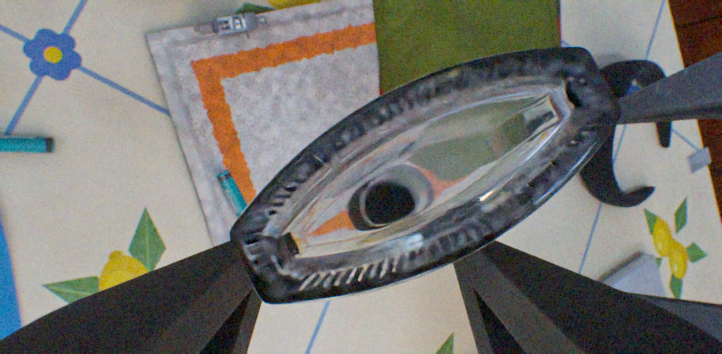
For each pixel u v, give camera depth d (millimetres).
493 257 118
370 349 506
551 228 607
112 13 416
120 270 415
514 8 585
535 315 94
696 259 718
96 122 410
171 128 433
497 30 571
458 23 550
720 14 1618
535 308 94
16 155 387
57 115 399
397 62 517
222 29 438
